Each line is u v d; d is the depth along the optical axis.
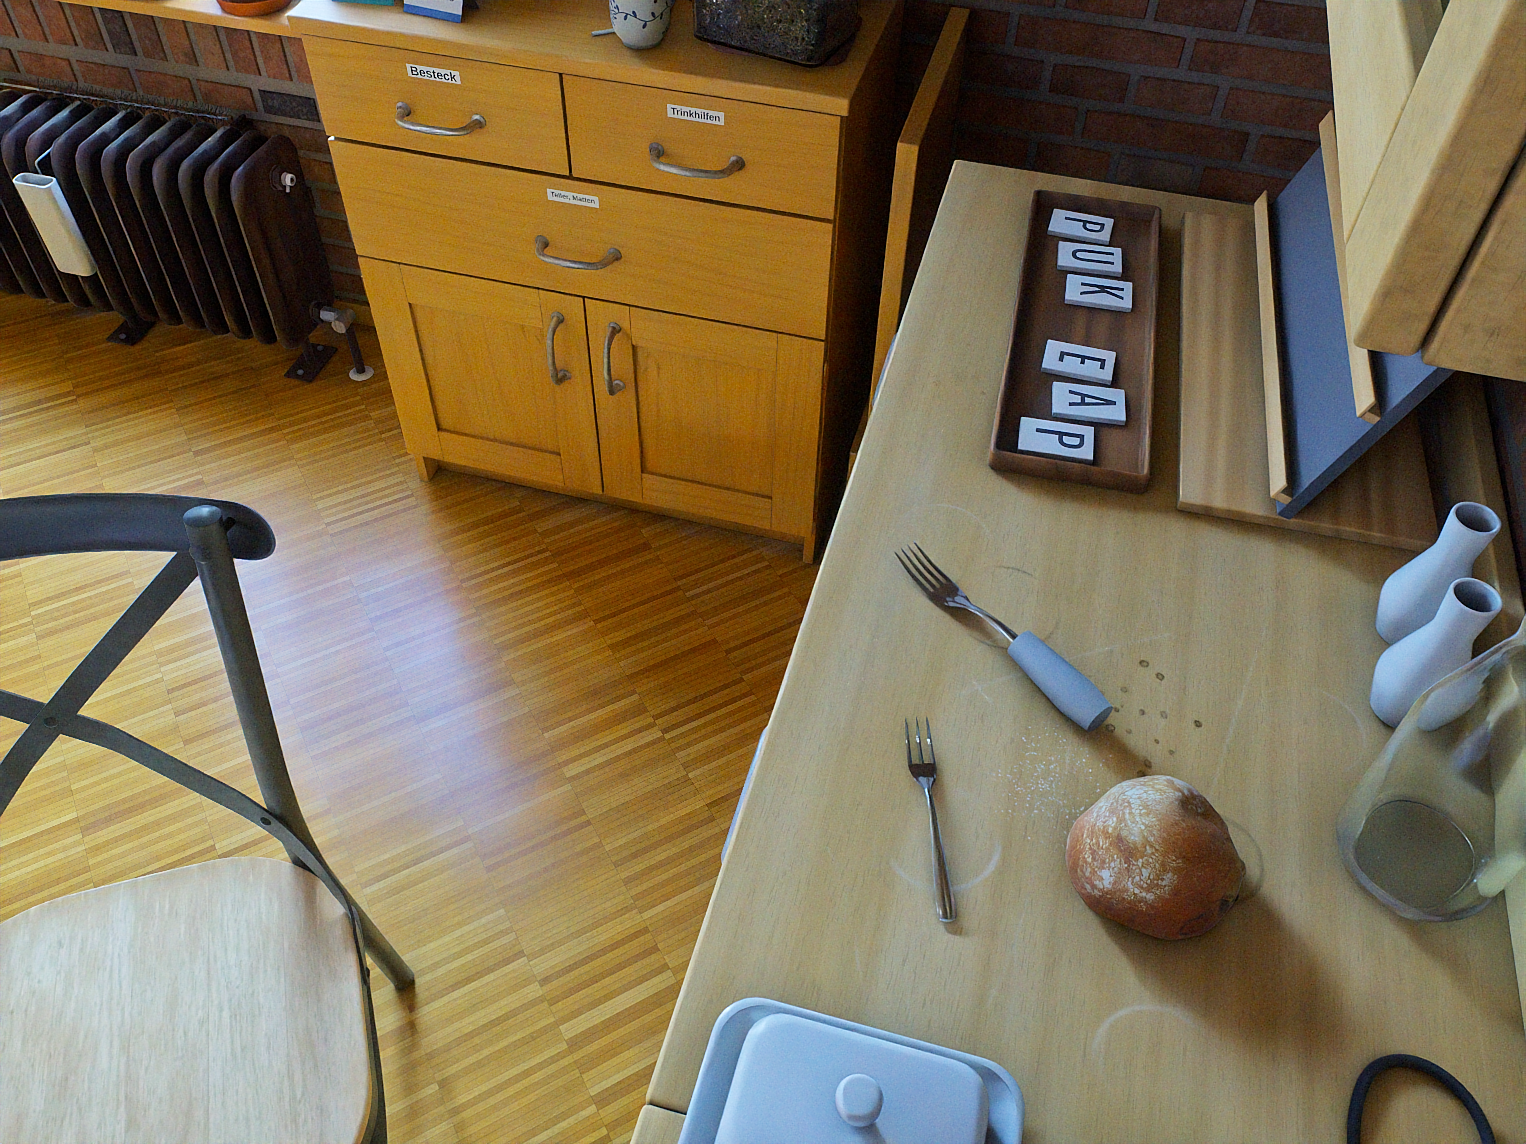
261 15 2.092
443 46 1.600
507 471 2.168
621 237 1.748
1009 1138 0.664
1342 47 0.479
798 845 0.798
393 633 2.036
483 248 1.828
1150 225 1.284
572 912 1.712
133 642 1.086
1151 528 0.996
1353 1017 0.729
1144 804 0.752
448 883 1.738
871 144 1.799
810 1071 0.642
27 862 1.747
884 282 1.665
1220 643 0.917
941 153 1.804
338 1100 1.099
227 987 1.172
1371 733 0.866
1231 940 0.760
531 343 1.948
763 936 0.756
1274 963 0.750
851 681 0.887
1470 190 0.331
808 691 0.880
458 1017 1.610
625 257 1.771
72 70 2.327
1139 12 1.752
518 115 1.652
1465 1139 0.684
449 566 2.138
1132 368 1.125
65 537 1.025
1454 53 0.332
